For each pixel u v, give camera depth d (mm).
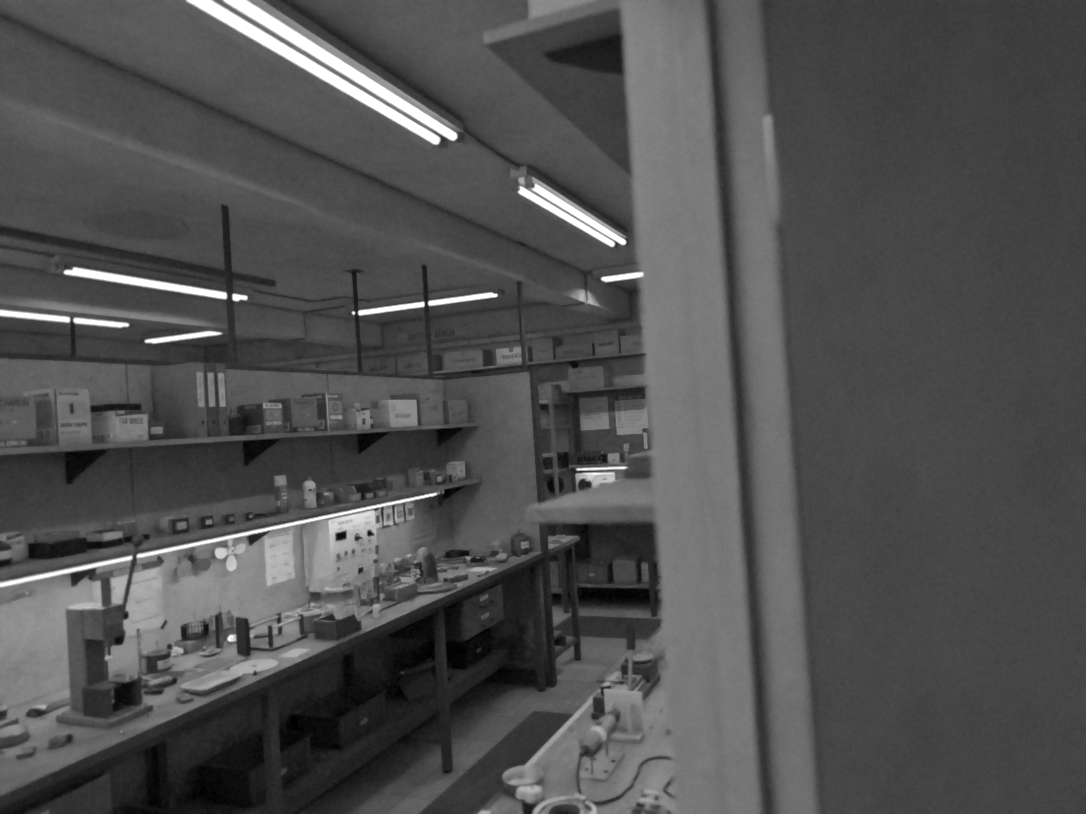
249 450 3553
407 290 6445
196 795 3194
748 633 654
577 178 3757
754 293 662
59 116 2187
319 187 3212
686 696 686
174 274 5288
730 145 670
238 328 6412
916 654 581
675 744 690
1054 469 554
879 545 589
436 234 4059
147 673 2807
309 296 6433
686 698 686
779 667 656
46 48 2165
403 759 4001
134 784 2941
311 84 2386
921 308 580
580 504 966
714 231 663
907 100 583
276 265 5213
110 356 8091
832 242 599
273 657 2930
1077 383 550
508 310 7707
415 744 4183
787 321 658
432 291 6566
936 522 577
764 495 660
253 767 3355
